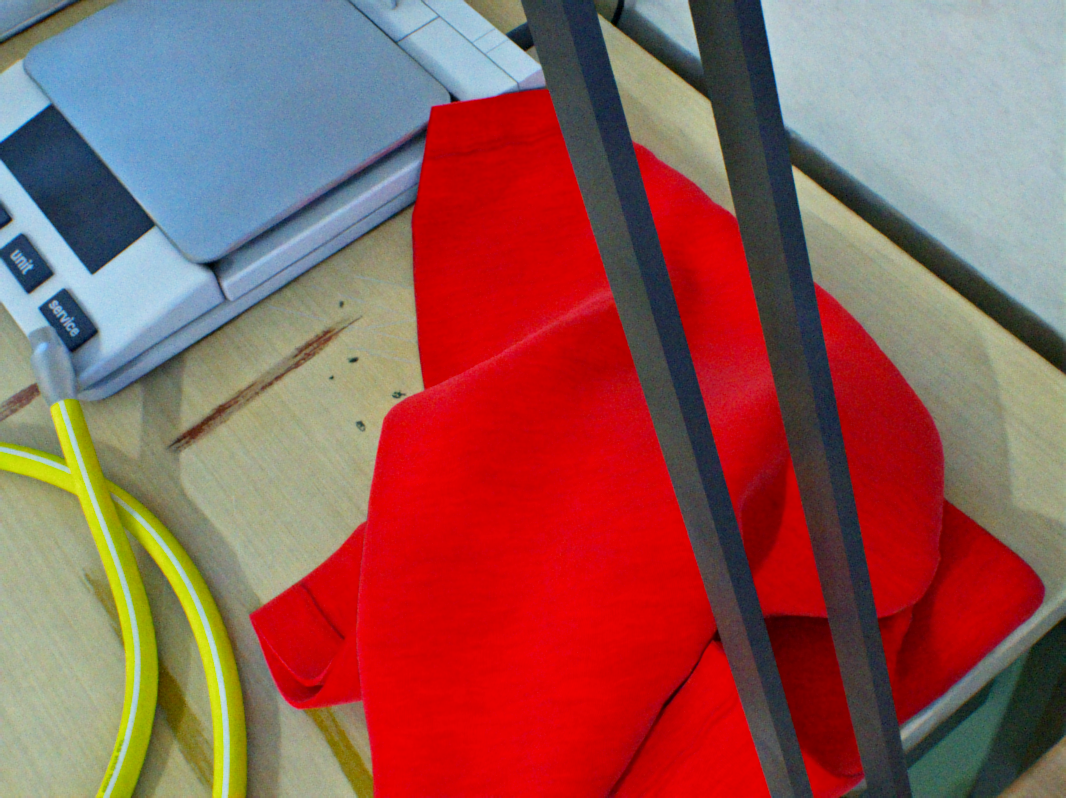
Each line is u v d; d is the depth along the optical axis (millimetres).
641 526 454
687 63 667
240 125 597
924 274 560
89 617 517
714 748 425
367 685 465
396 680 463
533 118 607
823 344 223
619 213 188
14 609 522
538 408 500
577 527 468
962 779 693
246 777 472
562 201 590
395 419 519
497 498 485
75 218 588
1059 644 592
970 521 490
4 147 617
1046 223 522
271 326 582
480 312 565
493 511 483
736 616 247
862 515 464
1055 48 468
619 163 183
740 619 246
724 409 477
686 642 441
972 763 671
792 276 212
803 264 212
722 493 226
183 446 554
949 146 543
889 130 568
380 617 472
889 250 569
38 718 497
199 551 527
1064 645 600
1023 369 532
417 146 595
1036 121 495
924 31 516
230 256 573
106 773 474
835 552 258
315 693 484
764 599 454
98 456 555
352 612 500
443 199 597
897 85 547
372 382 561
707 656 441
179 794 476
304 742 482
